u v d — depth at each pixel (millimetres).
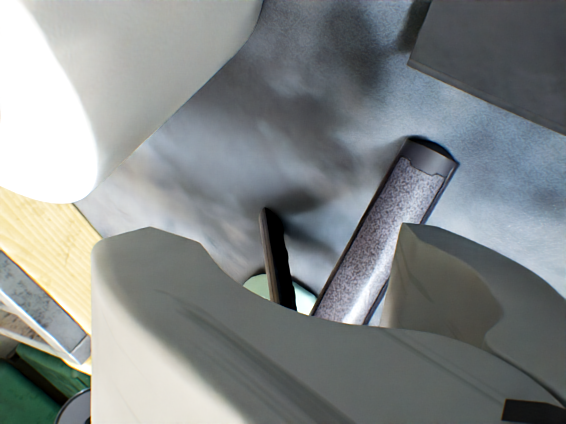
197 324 103
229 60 276
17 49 158
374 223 248
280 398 88
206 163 355
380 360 99
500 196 248
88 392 232
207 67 225
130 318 106
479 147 235
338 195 307
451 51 199
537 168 228
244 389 89
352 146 273
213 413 88
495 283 131
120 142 194
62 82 160
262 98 283
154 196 428
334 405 88
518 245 263
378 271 248
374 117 253
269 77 270
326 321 108
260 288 395
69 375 1783
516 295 126
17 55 160
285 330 104
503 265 143
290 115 281
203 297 112
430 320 156
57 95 165
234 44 239
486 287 130
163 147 369
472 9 185
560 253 254
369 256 248
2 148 215
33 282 501
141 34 177
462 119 229
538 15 177
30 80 167
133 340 104
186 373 92
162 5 181
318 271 377
